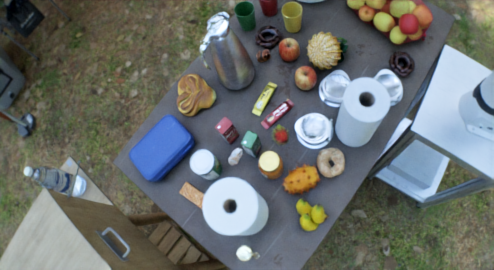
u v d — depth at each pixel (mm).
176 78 2178
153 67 2243
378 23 1045
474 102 872
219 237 970
